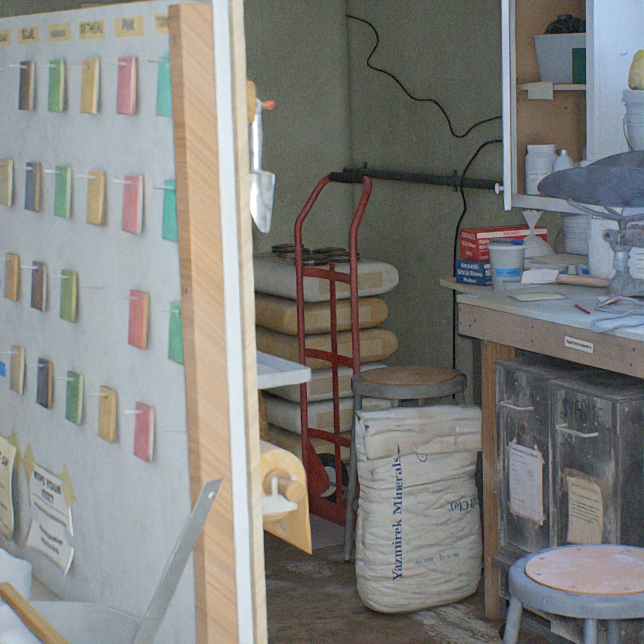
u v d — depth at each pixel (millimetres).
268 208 1890
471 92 5783
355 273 5245
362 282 5831
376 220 6473
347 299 5859
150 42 1931
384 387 4831
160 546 2071
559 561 3147
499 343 4458
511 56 5051
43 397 2396
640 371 3811
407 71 6150
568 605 2948
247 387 1845
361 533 4615
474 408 4693
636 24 4747
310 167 6525
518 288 4562
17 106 2403
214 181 1793
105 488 2233
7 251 2520
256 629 1891
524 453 4228
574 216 5126
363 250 6591
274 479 1925
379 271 5864
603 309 4108
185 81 1763
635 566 3102
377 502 4567
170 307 1942
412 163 6186
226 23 1776
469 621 4567
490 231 5028
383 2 6254
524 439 4225
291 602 4774
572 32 4954
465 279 5036
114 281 2120
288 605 4749
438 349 6158
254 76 6358
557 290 4501
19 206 2444
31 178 2351
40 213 2359
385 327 6497
